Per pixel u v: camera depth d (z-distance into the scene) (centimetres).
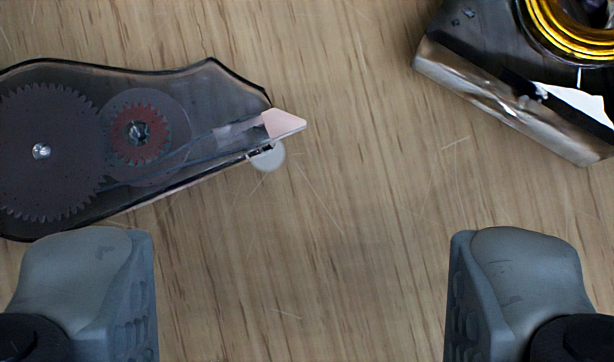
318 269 29.7
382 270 29.7
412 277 29.7
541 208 29.8
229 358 29.5
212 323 29.5
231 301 29.6
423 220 29.8
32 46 30.2
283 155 29.9
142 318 11.2
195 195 29.8
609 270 29.7
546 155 29.9
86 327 9.5
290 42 30.2
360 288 29.6
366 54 30.2
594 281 29.6
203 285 29.6
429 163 29.9
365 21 30.3
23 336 9.1
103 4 30.3
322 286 29.6
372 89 30.1
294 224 29.8
